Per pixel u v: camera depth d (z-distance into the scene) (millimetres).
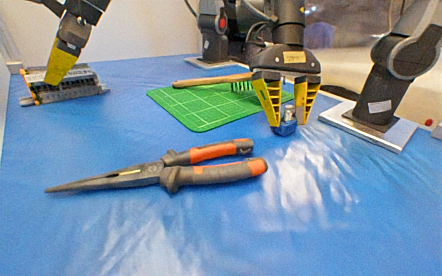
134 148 280
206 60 688
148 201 208
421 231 201
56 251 161
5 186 211
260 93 318
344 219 206
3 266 150
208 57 680
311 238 186
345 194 236
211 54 674
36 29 520
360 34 4089
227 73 631
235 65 709
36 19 512
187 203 209
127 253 164
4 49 479
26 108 353
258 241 180
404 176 271
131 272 153
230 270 159
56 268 151
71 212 191
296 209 213
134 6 638
